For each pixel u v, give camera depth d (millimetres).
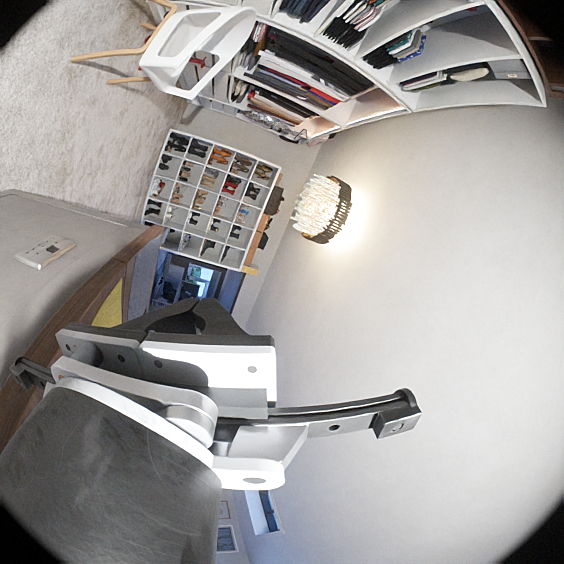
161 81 780
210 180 3142
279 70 1273
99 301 276
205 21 591
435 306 1189
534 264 618
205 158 3176
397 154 1767
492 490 362
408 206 1571
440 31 488
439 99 875
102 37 397
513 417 504
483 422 647
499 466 422
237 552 1684
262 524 2004
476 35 287
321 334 2235
